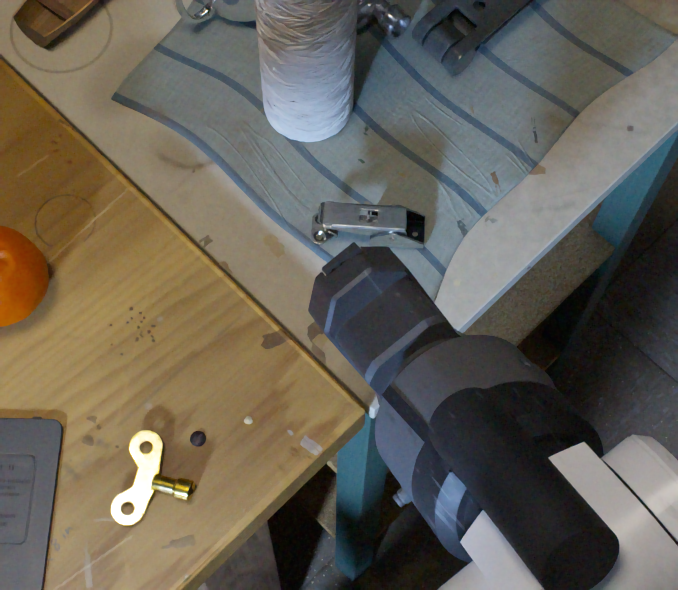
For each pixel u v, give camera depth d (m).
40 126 0.872
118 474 0.782
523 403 0.577
